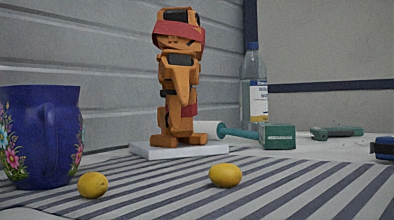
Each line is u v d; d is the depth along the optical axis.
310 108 1.270
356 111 1.197
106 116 0.803
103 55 0.797
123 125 0.846
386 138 0.560
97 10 0.784
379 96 1.162
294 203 0.360
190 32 0.535
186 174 0.516
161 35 0.539
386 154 0.558
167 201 0.380
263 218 0.318
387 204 0.347
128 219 0.327
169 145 0.664
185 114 0.647
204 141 0.687
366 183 0.434
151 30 0.933
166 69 0.492
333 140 0.885
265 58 1.345
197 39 0.531
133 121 0.874
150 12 0.930
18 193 0.432
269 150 0.746
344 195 0.384
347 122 1.212
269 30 1.334
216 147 0.685
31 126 0.421
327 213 0.327
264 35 1.344
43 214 0.355
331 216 0.318
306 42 1.269
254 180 0.466
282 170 0.525
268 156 0.670
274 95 1.333
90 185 0.383
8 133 0.423
